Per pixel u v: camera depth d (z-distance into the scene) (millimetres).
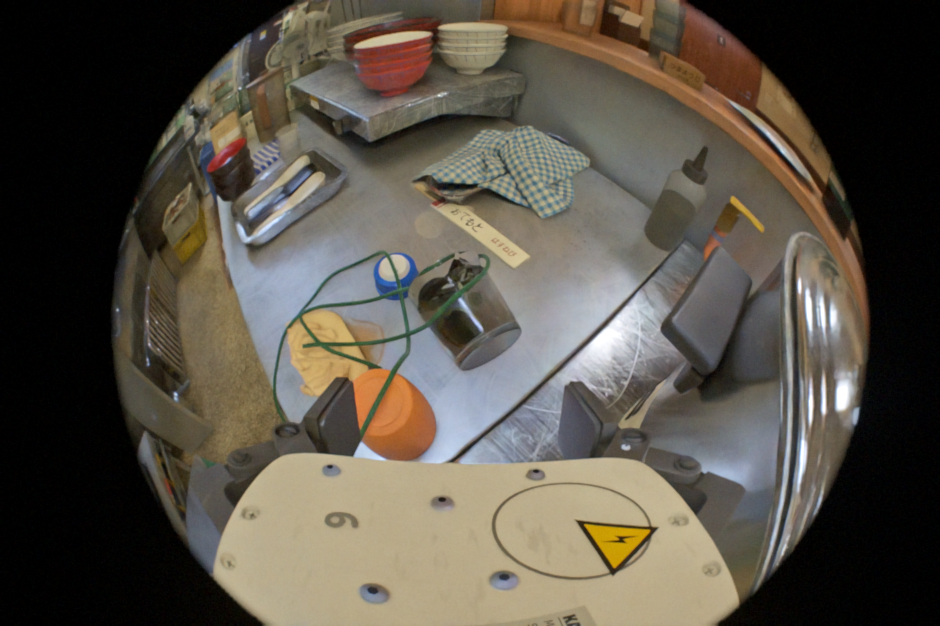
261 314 368
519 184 468
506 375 354
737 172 333
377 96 424
